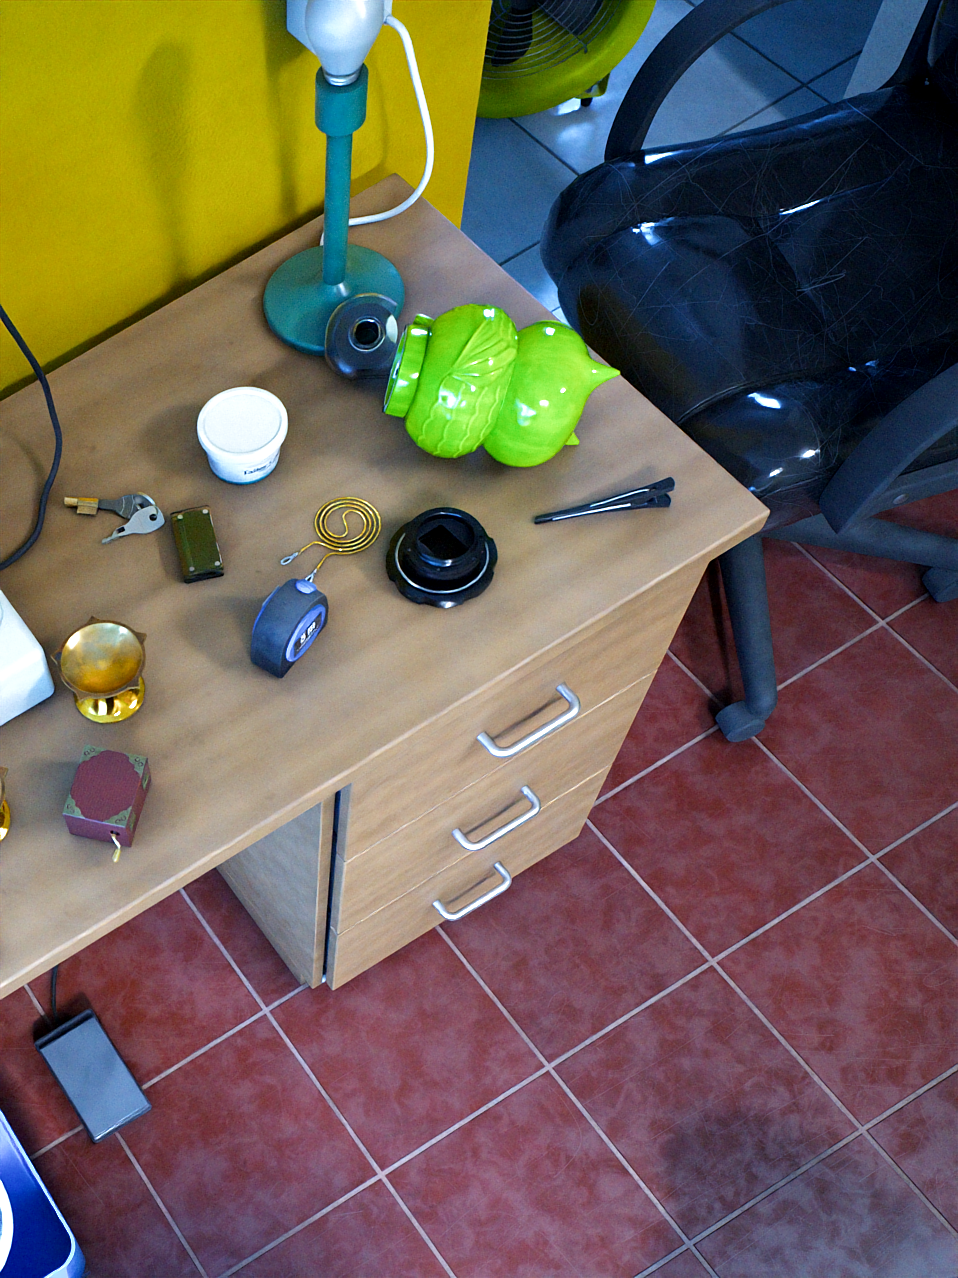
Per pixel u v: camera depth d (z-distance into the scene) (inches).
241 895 74.08
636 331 60.65
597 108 93.88
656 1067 68.34
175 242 54.63
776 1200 65.04
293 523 49.21
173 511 50.28
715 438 57.96
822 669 75.16
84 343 56.46
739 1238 64.65
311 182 55.91
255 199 55.04
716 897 71.20
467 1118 68.93
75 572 49.93
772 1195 65.15
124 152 49.80
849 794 72.17
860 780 72.37
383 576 47.73
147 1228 69.33
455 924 72.92
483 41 54.68
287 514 49.40
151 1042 73.12
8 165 47.64
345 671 46.51
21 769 47.08
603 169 63.99
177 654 47.86
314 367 51.82
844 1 94.02
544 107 91.58
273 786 45.26
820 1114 66.21
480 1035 70.39
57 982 75.33
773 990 68.88
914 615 75.52
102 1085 70.85
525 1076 69.22
